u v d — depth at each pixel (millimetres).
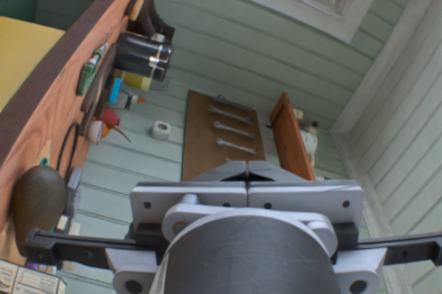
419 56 1405
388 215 1392
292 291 65
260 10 1501
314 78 1729
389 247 112
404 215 1295
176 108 1553
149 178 1190
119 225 999
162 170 1238
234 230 87
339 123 1893
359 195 118
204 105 1624
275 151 1589
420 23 1422
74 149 774
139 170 1196
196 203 118
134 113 1421
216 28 1557
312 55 1645
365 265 100
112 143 1243
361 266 99
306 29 1558
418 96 1374
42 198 362
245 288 64
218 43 1606
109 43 893
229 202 123
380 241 116
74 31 570
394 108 1528
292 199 121
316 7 1470
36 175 370
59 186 386
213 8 1494
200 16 1517
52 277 321
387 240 116
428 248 111
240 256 75
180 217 106
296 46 1620
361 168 1655
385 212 1417
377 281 98
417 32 1438
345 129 1875
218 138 1420
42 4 1426
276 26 1551
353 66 1680
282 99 1680
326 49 1623
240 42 1604
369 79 1707
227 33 1574
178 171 1264
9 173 342
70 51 518
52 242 123
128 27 1195
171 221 107
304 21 1514
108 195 1065
